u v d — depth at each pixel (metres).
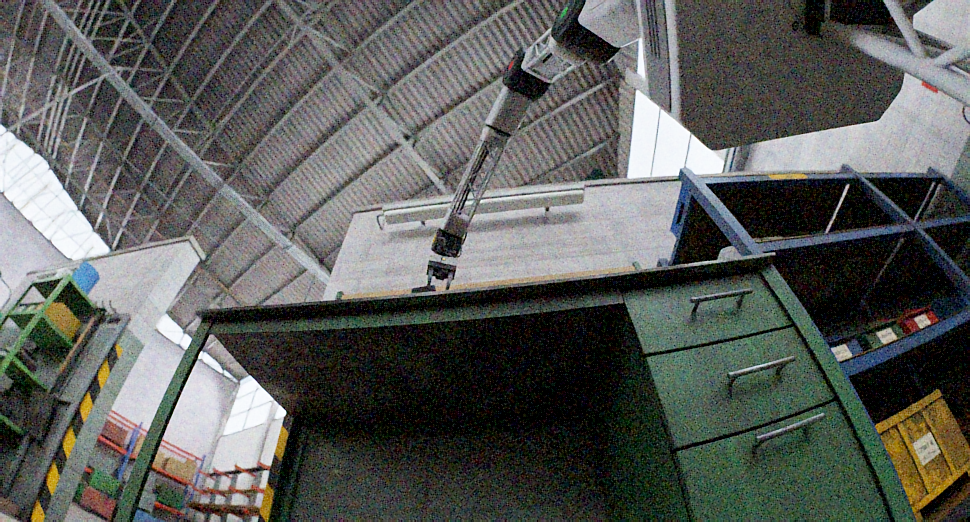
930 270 1.132
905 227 0.913
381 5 6.897
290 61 7.666
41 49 6.507
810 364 0.567
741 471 0.464
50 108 8.145
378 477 1.156
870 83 0.235
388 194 9.354
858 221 1.435
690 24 0.234
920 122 1.260
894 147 1.535
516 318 0.882
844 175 1.233
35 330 1.611
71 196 10.428
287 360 1.013
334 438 1.283
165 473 9.176
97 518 4.377
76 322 1.797
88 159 9.403
